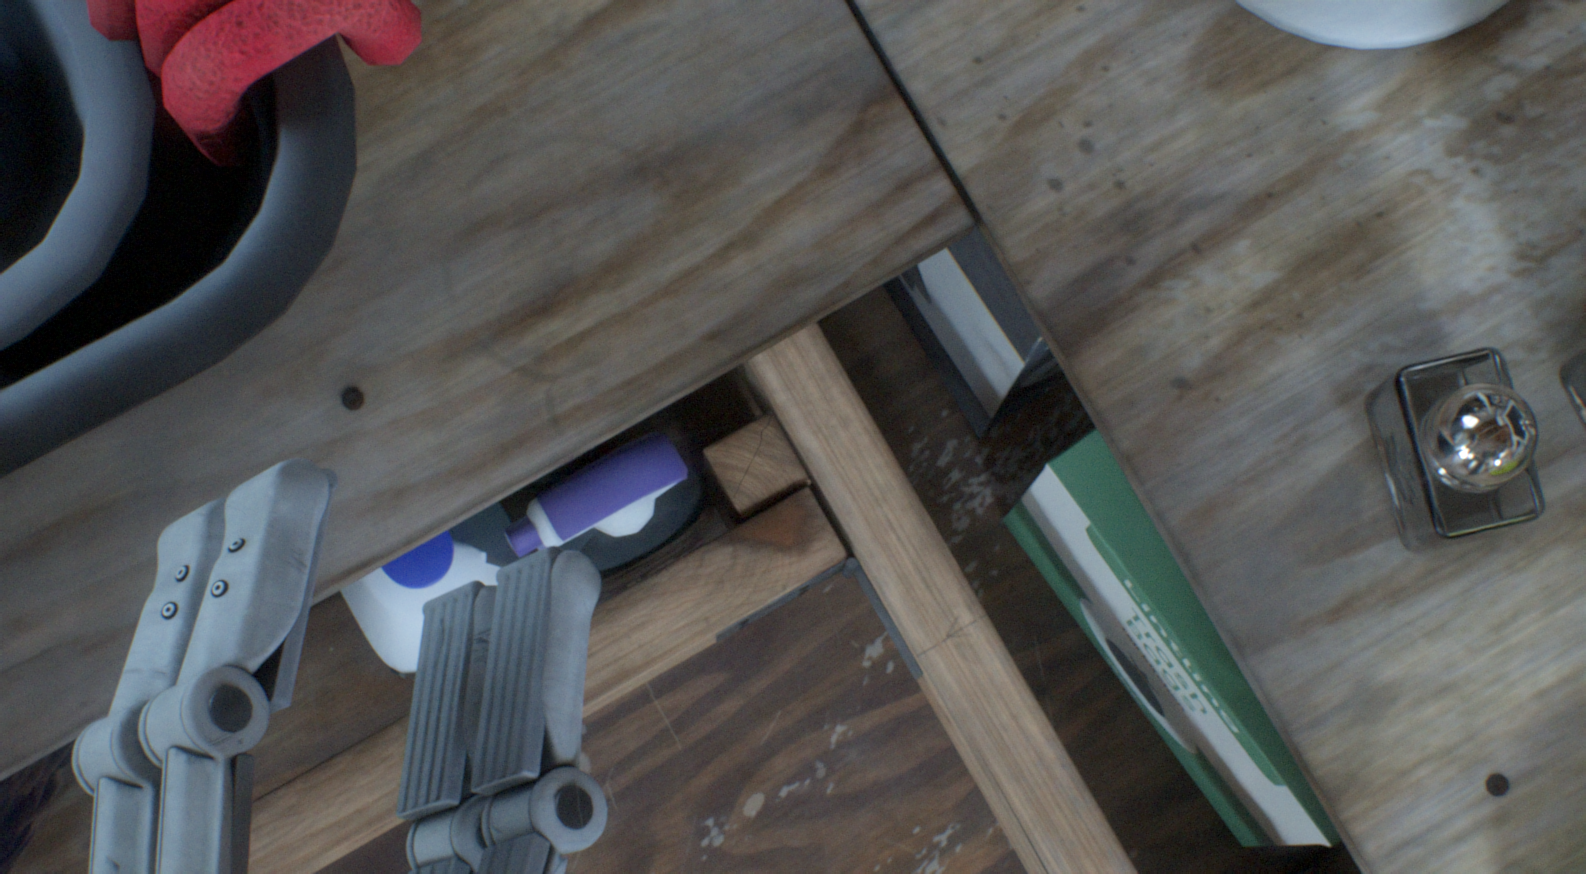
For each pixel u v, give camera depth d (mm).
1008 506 1808
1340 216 929
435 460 915
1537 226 929
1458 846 904
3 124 864
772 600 1640
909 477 1809
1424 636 912
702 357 920
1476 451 846
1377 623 912
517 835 567
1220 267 926
